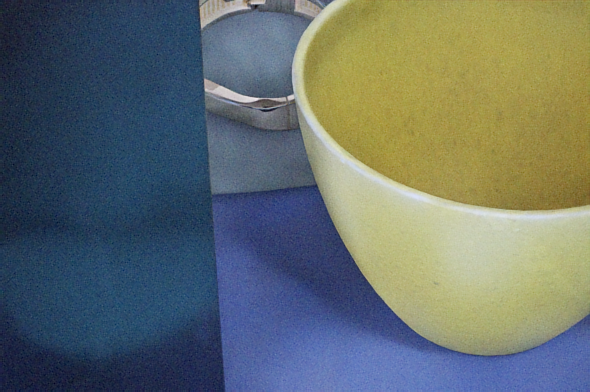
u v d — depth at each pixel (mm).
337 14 355
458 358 361
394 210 307
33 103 260
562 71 378
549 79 381
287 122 428
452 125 390
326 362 360
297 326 370
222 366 333
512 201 393
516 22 377
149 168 284
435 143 390
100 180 279
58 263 287
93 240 288
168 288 308
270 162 419
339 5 355
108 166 278
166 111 277
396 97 381
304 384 355
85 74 262
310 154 329
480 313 327
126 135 276
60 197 277
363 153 376
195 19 267
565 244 303
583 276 316
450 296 323
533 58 381
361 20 364
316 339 366
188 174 290
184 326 318
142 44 264
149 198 289
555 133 385
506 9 376
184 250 303
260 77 450
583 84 376
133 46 263
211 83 431
